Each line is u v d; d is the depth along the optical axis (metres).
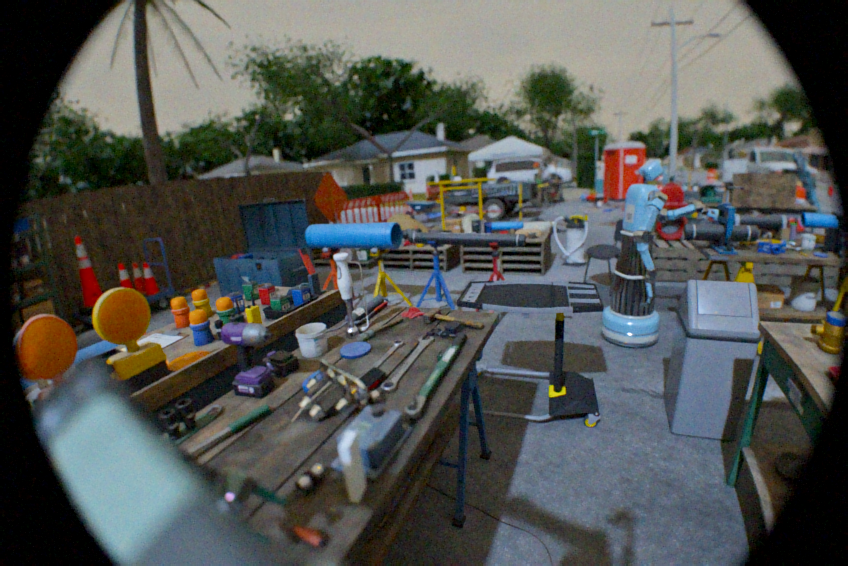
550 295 2.159
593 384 2.331
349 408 1.106
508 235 3.410
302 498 0.781
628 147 13.351
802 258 2.211
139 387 1.125
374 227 3.901
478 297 2.207
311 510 0.748
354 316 1.726
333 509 0.749
